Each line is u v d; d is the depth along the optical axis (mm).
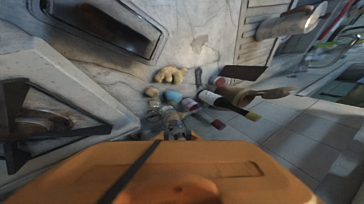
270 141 310
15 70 131
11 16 141
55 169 63
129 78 268
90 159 78
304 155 259
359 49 802
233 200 51
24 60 129
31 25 153
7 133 139
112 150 91
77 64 204
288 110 408
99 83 242
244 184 60
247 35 382
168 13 223
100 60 217
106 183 58
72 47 186
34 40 141
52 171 61
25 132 159
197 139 128
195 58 329
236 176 68
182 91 393
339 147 259
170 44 265
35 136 158
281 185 60
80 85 173
